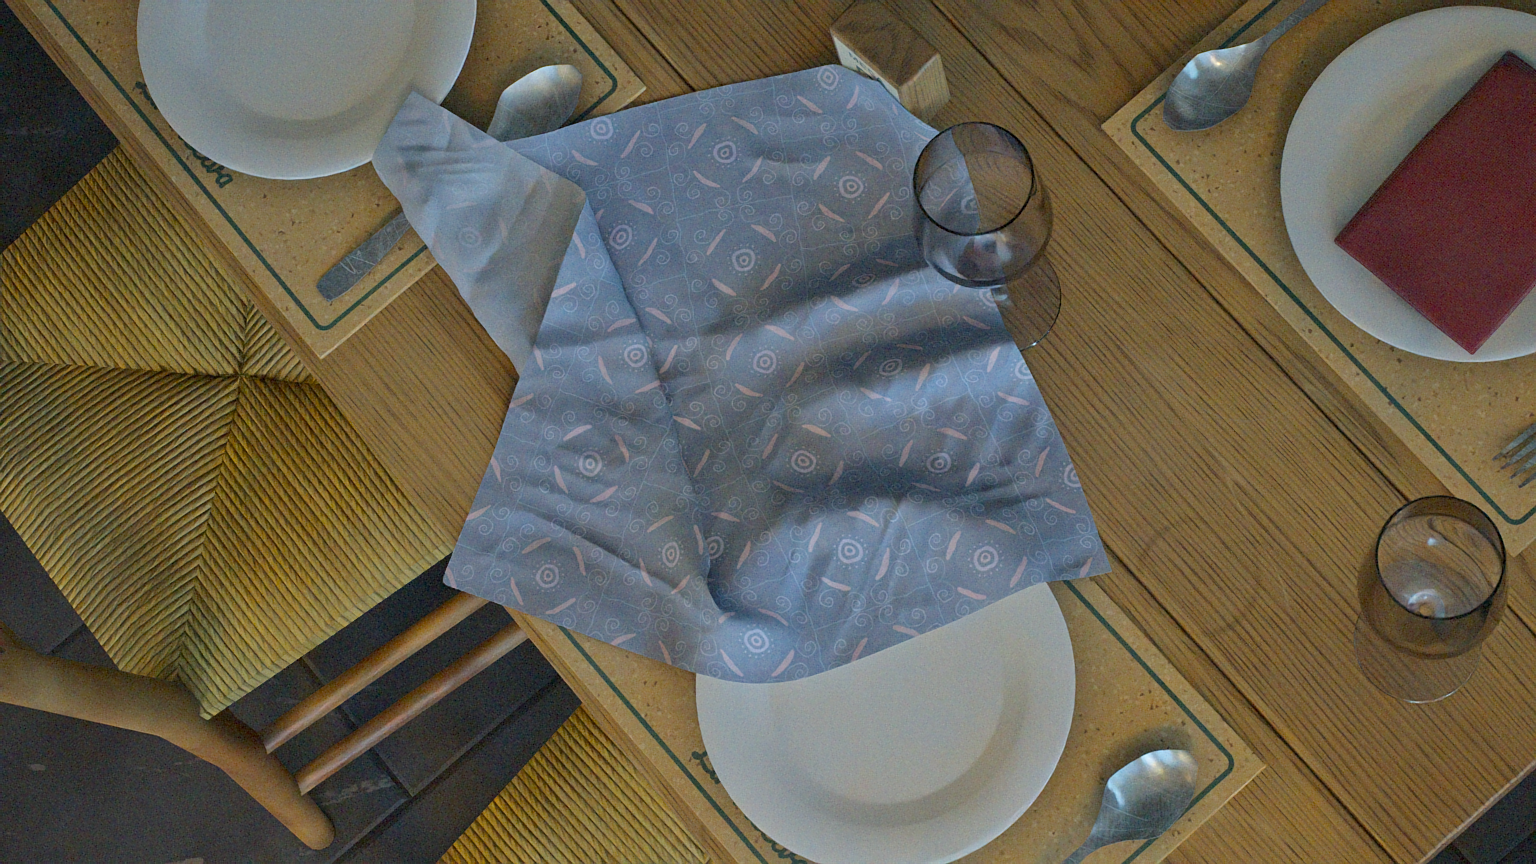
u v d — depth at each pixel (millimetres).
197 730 2126
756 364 1793
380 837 2528
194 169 1875
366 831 2532
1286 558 1722
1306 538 1724
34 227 2228
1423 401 1730
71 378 2190
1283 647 1709
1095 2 1825
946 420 1765
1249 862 1681
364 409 1824
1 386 2191
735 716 1722
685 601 1738
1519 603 1698
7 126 2746
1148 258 1779
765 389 1788
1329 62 1790
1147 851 1687
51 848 2565
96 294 2198
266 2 1886
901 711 1716
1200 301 1768
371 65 1865
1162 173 1787
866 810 1703
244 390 2182
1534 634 1697
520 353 1808
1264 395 1748
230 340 2191
